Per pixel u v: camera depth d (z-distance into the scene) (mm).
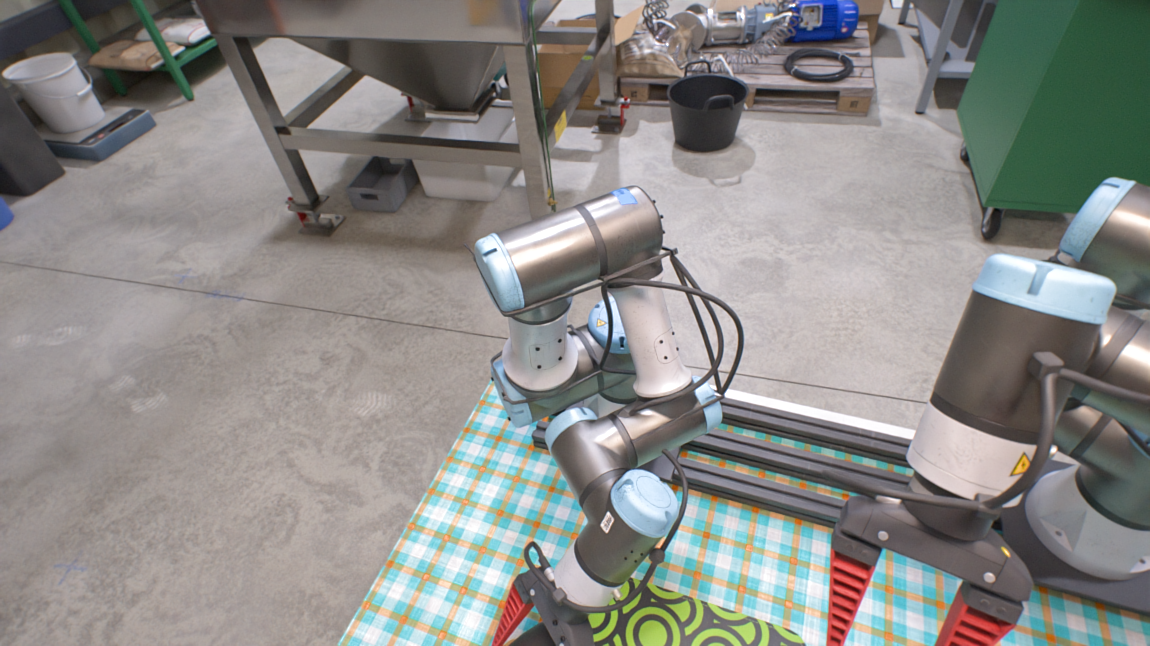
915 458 388
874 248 2276
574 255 557
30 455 1911
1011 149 1986
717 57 3001
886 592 753
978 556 381
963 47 2926
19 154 2953
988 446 354
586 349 763
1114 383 379
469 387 1961
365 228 2624
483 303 2234
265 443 1870
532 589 650
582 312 2161
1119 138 1883
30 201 2996
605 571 571
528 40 1803
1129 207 515
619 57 3123
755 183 2631
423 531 857
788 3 3167
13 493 1817
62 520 1740
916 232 2321
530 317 596
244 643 1465
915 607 739
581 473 602
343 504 1703
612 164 2828
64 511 1760
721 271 2254
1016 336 339
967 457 360
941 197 2459
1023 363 339
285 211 2765
